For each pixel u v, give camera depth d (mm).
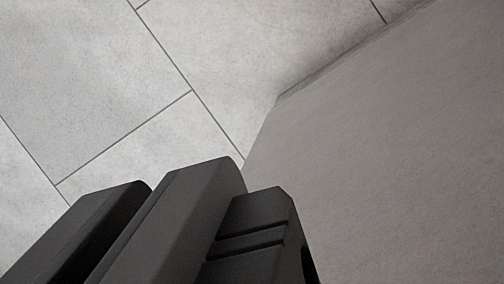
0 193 1213
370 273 346
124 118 1140
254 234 63
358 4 1038
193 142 1136
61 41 1118
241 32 1074
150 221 63
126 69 1116
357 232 403
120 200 74
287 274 58
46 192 1199
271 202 70
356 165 516
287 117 864
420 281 307
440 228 340
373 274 343
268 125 898
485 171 364
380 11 1036
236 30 1074
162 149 1146
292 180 592
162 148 1146
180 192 68
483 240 303
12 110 1164
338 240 411
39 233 1225
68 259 60
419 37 782
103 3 1090
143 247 57
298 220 69
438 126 475
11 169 1196
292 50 1071
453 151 418
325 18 1050
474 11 719
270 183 631
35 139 1173
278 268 56
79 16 1102
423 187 399
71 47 1118
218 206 69
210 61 1094
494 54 539
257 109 1105
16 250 1242
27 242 1233
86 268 63
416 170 430
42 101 1152
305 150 656
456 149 417
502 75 482
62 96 1144
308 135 704
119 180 1173
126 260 55
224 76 1097
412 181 418
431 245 330
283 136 778
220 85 1102
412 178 422
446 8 832
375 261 354
